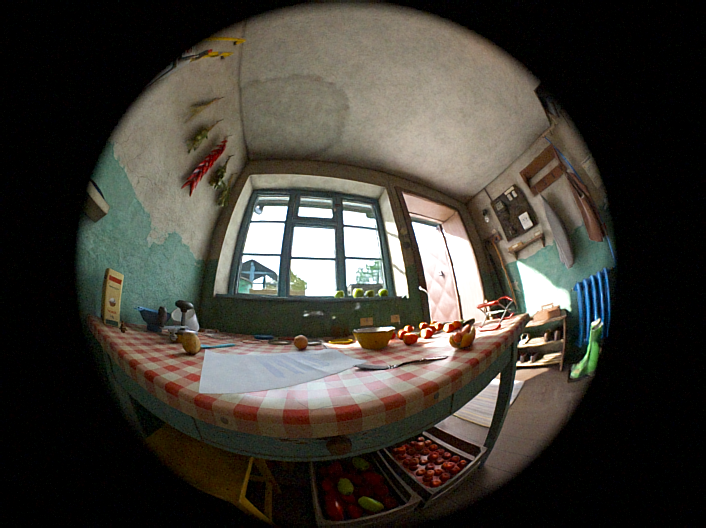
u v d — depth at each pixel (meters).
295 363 0.267
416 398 0.119
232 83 0.272
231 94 0.345
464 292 1.426
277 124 0.775
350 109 0.731
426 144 0.978
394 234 1.152
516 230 0.965
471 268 1.349
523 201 0.804
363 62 0.344
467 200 1.619
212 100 0.250
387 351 0.348
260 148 0.951
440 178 1.349
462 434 0.344
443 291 1.759
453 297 1.555
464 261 1.447
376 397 0.130
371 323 0.664
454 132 0.777
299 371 0.221
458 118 0.630
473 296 1.298
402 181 1.390
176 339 0.204
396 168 1.296
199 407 0.061
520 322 0.227
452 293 1.574
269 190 1.176
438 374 0.155
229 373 0.156
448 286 1.652
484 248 1.455
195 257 0.590
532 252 0.798
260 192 1.149
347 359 0.301
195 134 0.305
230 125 0.543
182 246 0.471
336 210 1.264
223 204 0.765
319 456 0.102
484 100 0.343
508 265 1.116
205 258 0.692
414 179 1.417
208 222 0.683
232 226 0.869
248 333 0.662
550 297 0.551
